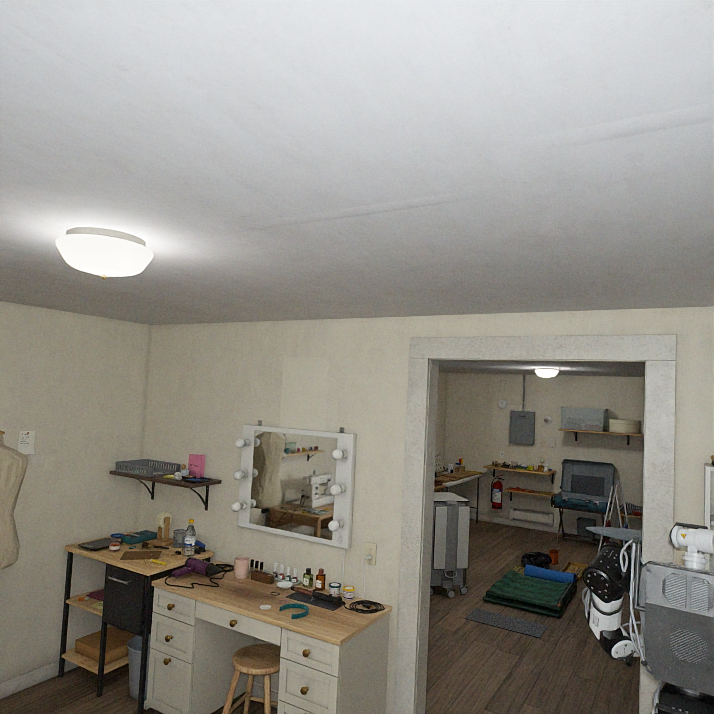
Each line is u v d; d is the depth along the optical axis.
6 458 2.820
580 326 2.546
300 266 1.931
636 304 2.329
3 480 2.805
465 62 0.720
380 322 3.078
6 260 2.068
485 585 5.549
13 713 3.046
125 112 0.897
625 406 7.664
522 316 2.684
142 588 3.099
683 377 2.325
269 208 1.333
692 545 1.604
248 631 2.689
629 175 1.044
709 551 1.568
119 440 3.833
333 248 1.671
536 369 7.033
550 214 1.279
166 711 2.923
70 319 3.519
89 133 0.979
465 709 3.303
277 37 0.688
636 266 1.708
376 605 2.840
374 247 1.637
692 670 1.406
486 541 7.296
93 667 3.305
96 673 3.267
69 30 0.694
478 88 0.778
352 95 0.812
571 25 0.640
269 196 1.251
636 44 0.668
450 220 1.357
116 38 0.705
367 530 3.021
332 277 2.087
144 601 3.128
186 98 0.844
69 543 3.531
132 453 3.924
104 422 3.733
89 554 3.354
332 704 2.426
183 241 1.675
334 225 1.443
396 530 2.934
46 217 1.497
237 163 1.077
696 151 0.935
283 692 2.560
